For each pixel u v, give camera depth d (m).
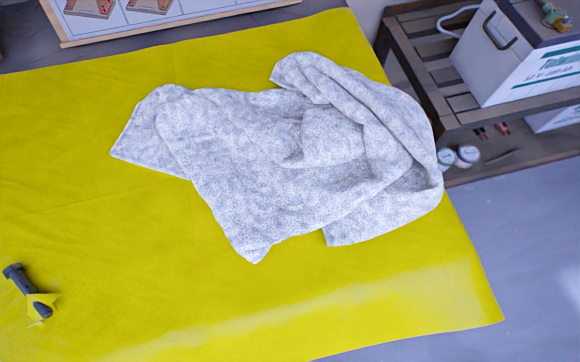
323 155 0.372
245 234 0.359
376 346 1.042
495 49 0.625
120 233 0.388
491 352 1.025
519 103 0.703
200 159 0.403
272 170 0.415
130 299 0.353
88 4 0.500
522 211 1.231
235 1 0.540
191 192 0.410
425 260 0.358
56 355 0.329
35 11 0.582
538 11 0.557
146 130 0.449
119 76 0.503
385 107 0.367
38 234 0.390
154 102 0.461
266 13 0.560
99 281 0.363
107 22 0.520
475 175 1.153
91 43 0.540
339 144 0.379
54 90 0.494
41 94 0.491
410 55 0.781
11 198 0.413
